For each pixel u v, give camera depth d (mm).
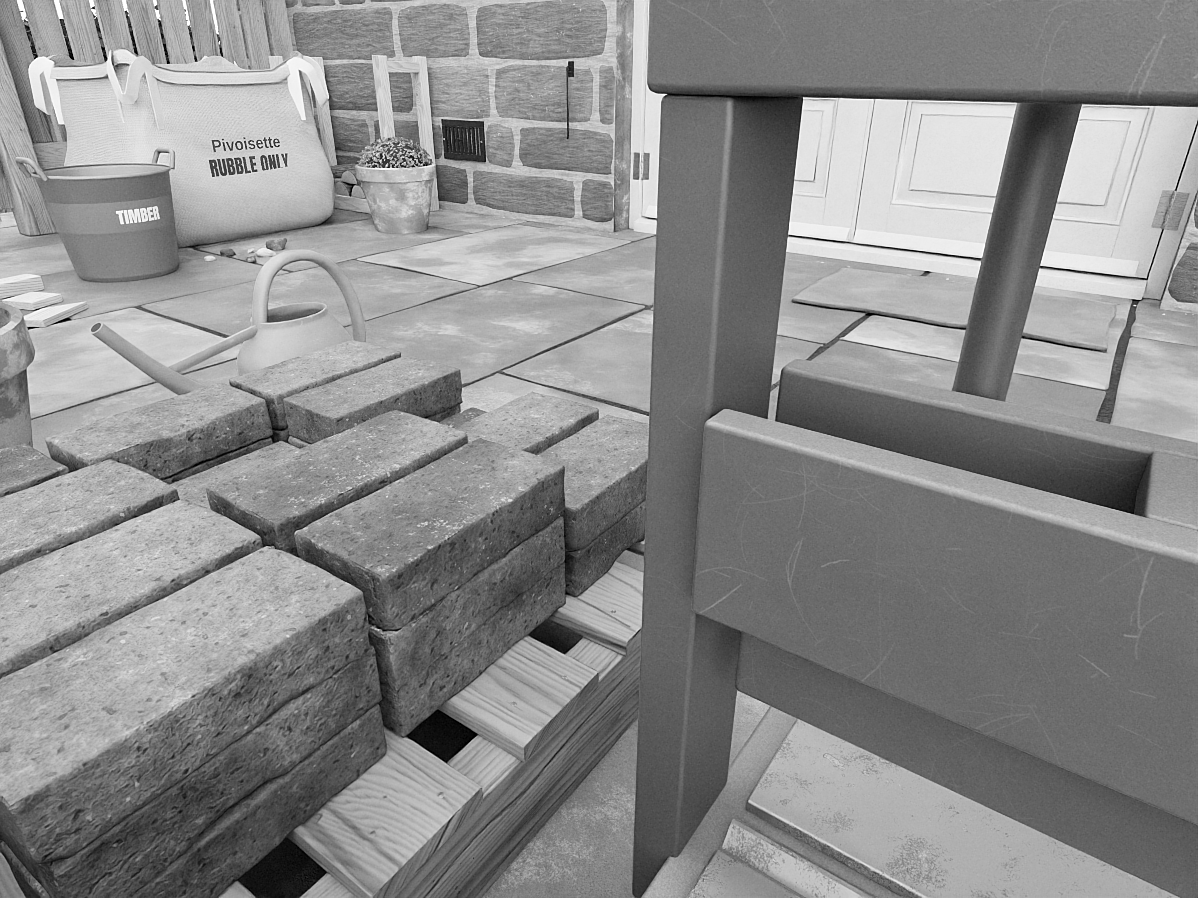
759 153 305
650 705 424
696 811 470
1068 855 454
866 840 462
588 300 2099
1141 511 263
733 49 265
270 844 480
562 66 2855
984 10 220
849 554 299
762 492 312
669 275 318
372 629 530
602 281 2290
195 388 1134
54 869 371
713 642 414
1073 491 318
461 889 551
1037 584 260
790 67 256
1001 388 357
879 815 478
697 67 274
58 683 411
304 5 3517
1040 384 1556
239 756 442
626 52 2762
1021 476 328
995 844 460
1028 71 219
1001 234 330
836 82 250
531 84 2960
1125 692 256
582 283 2268
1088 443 308
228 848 452
